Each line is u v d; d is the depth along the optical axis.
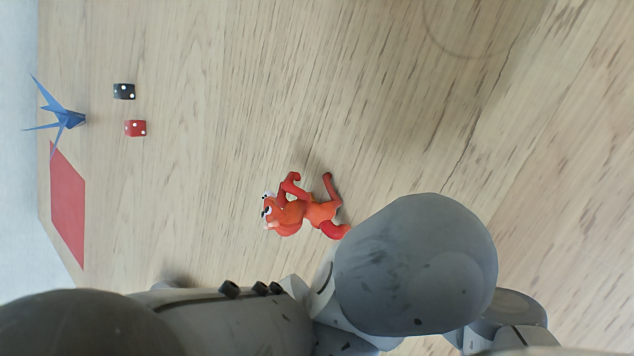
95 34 0.413
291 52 0.228
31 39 0.568
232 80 0.267
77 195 0.522
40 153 0.622
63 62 0.493
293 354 0.051
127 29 0.362
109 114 0.415
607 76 0.132
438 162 0.177
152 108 0.349
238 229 0.286
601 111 0.134
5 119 0.595
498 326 0.076
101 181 0.456
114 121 0.408
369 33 0.192
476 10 0.157
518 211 0.157
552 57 0.142
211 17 0.274
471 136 0.166
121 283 0.457
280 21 0.230
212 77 0.282
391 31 0.184
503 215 0.161
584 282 0.144
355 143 0.206
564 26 0.138
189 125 0.311
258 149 0.259
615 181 0.134
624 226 0.134
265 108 0.249
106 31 0.394
